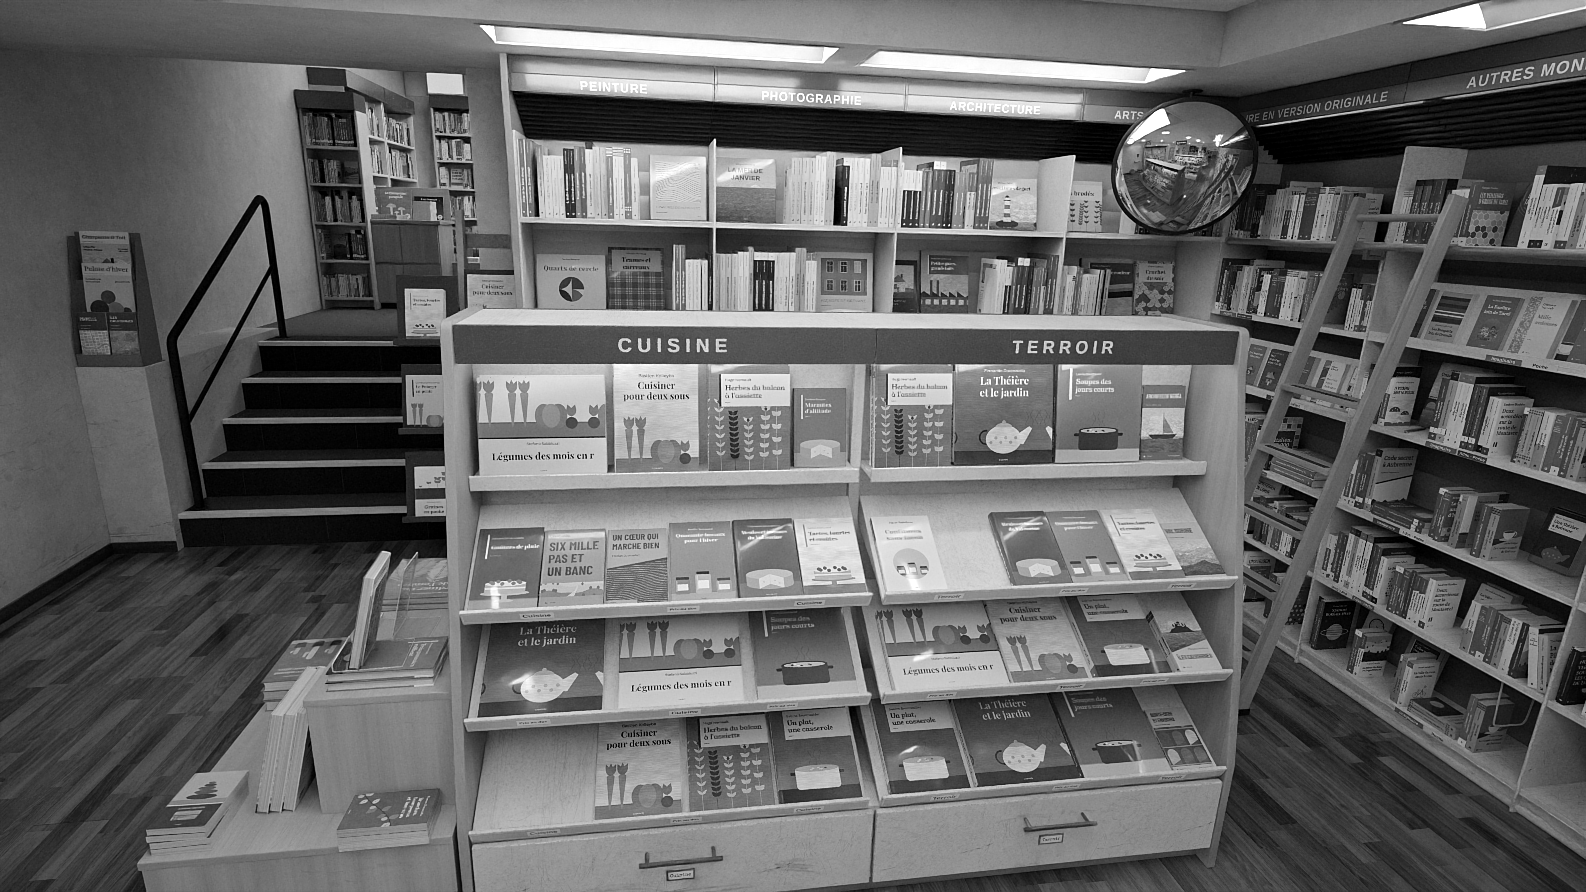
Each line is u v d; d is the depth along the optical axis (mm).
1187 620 2271
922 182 3558
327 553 4199
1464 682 2945
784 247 3833
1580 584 2344
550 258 3654
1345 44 2572
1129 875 2256
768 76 3279
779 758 2102
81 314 3858
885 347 1988
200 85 4991
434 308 3510
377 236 6728
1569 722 2483
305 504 4367
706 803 2005
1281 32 2687
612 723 2138
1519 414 2608
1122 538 2206
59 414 3770
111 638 3322
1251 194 3650
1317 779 2678
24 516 3553
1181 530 2262
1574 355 2415
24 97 3590
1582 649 2380
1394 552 3022
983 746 2183
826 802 2025
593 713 1904
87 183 3981
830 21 2740
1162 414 2304
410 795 1933
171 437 4126
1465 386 2693
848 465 2183
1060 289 3770
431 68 3499
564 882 1968
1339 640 3337
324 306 6750
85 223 3962
